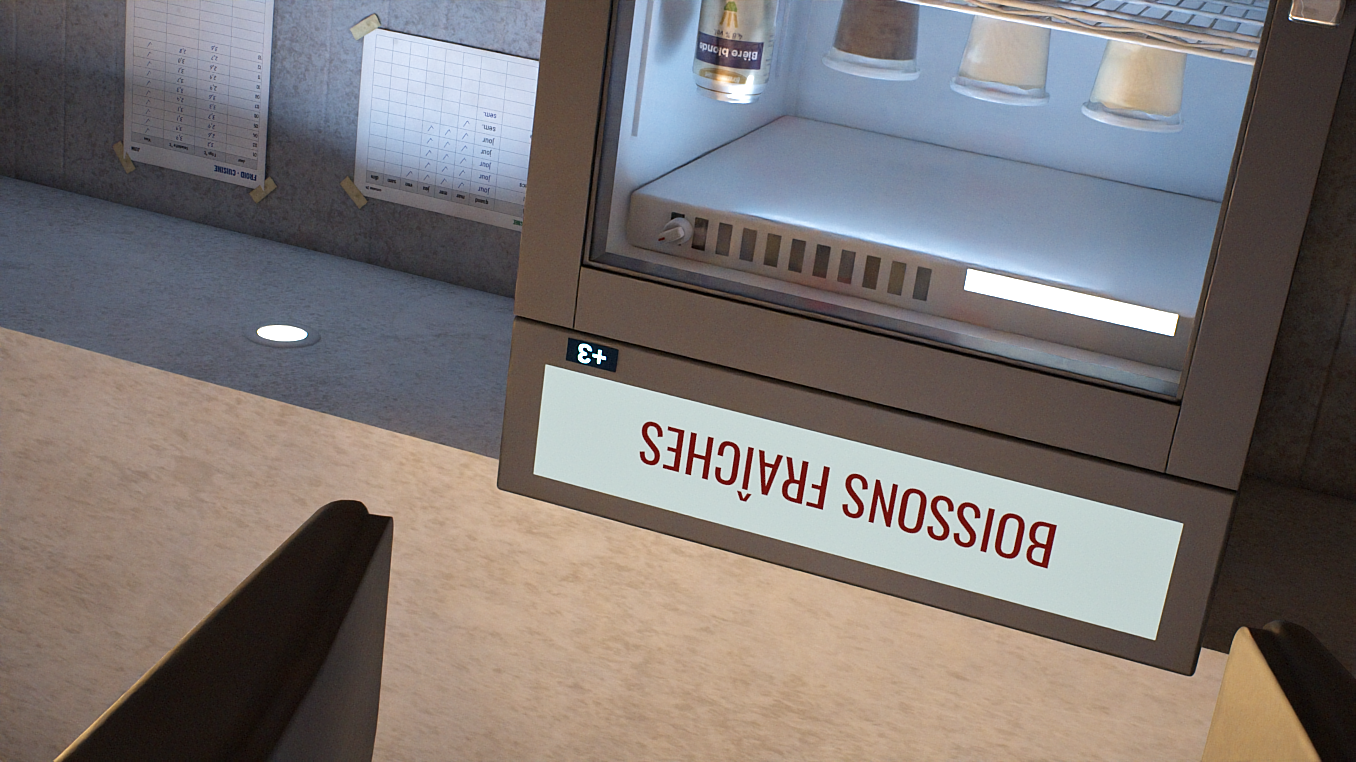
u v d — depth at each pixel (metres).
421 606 1.833
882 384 1.414
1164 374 1.447
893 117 1.956
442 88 2.183
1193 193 1.877
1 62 2.379
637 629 1.759
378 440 1.793
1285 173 1.273
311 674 0.062
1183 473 1.357
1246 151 1.278
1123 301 1.458
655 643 1.757
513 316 2.170
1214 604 1.669
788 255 1.538
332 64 2.224
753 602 1.710
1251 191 1.284
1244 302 1.307
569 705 1.809
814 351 1.425
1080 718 1.636
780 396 1.449
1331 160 1.883
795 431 1.453
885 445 1.432
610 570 1.750
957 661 1.659
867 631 1.680
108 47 2.320
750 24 1.510
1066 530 1.403
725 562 1.707
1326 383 1.949
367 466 1.806
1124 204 1.792
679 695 1.764
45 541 1.967
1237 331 1.315
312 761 0.063
